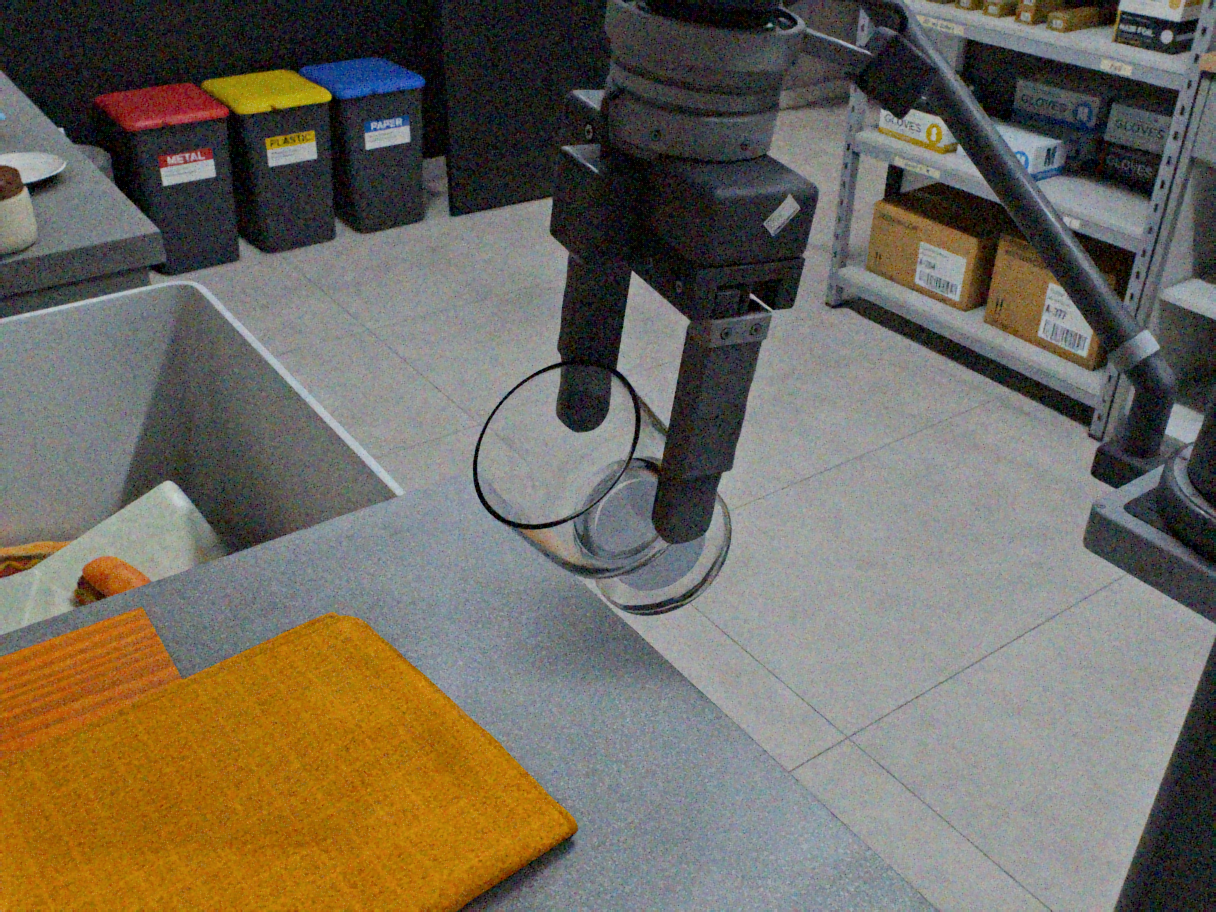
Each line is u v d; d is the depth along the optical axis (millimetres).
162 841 572
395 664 689
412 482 2501
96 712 667
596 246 419
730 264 402
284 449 1158
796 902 569
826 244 3685
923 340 3112
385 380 2888
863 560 2285
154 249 1314
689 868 585
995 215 3022
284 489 1192
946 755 1852
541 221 3827
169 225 3338
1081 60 2432
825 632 2101
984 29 2602
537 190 3982
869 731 1894
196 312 1295
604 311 508
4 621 1053
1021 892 1635
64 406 1268
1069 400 2842
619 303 510
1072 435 2700
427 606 757
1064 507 2449
